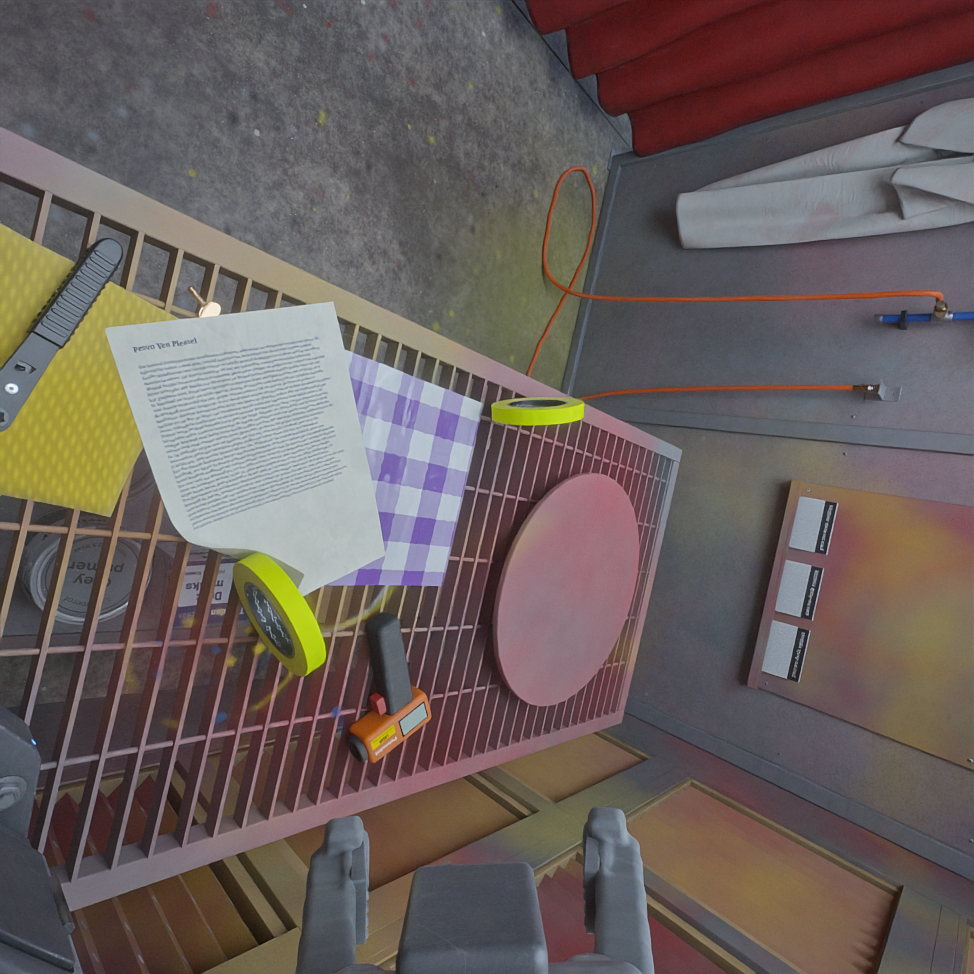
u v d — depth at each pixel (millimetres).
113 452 466
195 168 1231
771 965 898
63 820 912
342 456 622
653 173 2187
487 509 812
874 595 1506
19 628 951
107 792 1003
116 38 1101
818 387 1634
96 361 448
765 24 1578
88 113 1087
